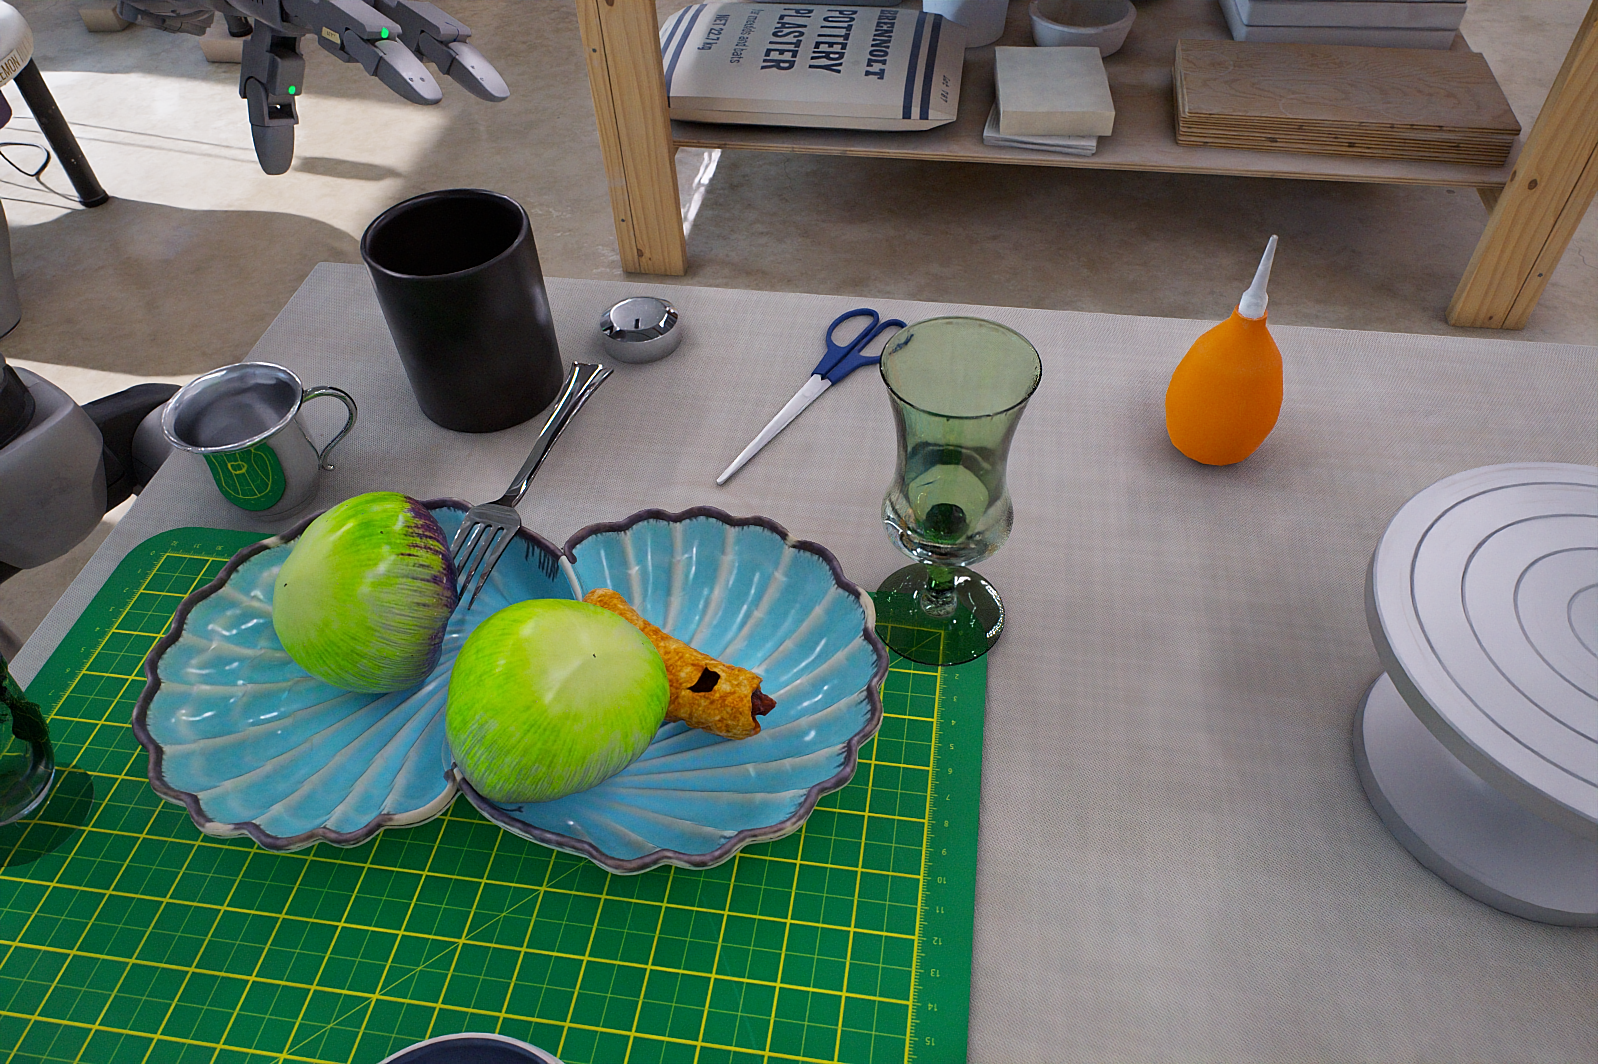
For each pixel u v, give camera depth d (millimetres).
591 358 700
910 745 502
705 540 546
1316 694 519
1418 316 2098
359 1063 416
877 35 2146
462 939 447
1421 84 2053
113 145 2665
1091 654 537
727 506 610
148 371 2080
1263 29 2276
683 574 541
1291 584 563
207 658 508
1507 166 1986
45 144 2676
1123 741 504
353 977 438
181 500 623
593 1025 423
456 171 2544
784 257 2280
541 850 472
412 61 624
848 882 459
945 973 433
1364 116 1978
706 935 445
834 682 496
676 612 534
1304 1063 411
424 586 478
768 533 539
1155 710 515
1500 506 453
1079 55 2159
